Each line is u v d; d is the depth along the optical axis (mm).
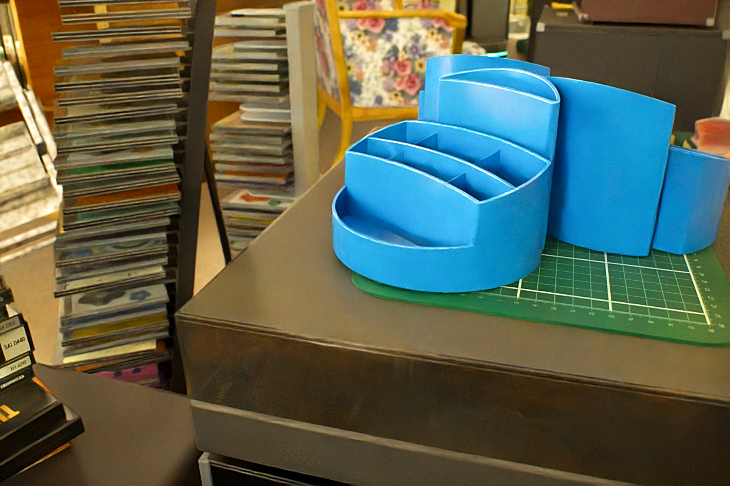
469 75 419
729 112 1901
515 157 373
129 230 785
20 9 1863
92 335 811
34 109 1827
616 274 364
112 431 468
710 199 375
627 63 1983
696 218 376
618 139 359
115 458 442
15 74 1899
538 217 349
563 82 375
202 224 2108
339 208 412
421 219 372
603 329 311
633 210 372
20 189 1745
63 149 712
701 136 1588
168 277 864
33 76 1949
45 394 399
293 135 1093
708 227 386
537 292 345
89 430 469
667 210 380
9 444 367
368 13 2374
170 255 844
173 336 893
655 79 1978
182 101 805
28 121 1812
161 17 693
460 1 4661
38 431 383
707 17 1905
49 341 1458
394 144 411
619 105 352
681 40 1908
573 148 379
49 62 2006
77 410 490
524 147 380
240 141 1100
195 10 728
